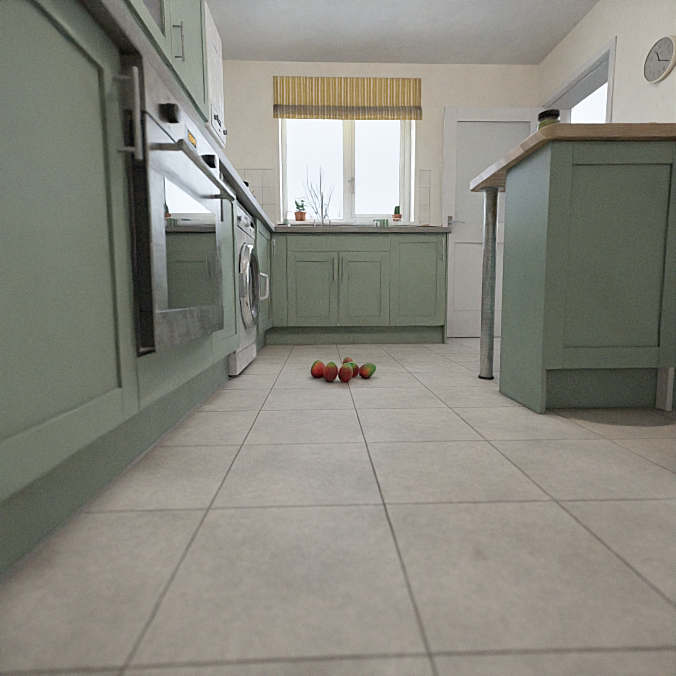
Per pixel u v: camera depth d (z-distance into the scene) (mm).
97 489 828
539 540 678
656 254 1355
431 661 457
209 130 2616
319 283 3241
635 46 2593
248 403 1533
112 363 784
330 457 1021
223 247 1683
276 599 549
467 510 770
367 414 1384
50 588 576
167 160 940
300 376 2032
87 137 710
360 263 3239
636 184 1332
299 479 901
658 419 1324
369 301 3269
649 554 644
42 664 459
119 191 802
